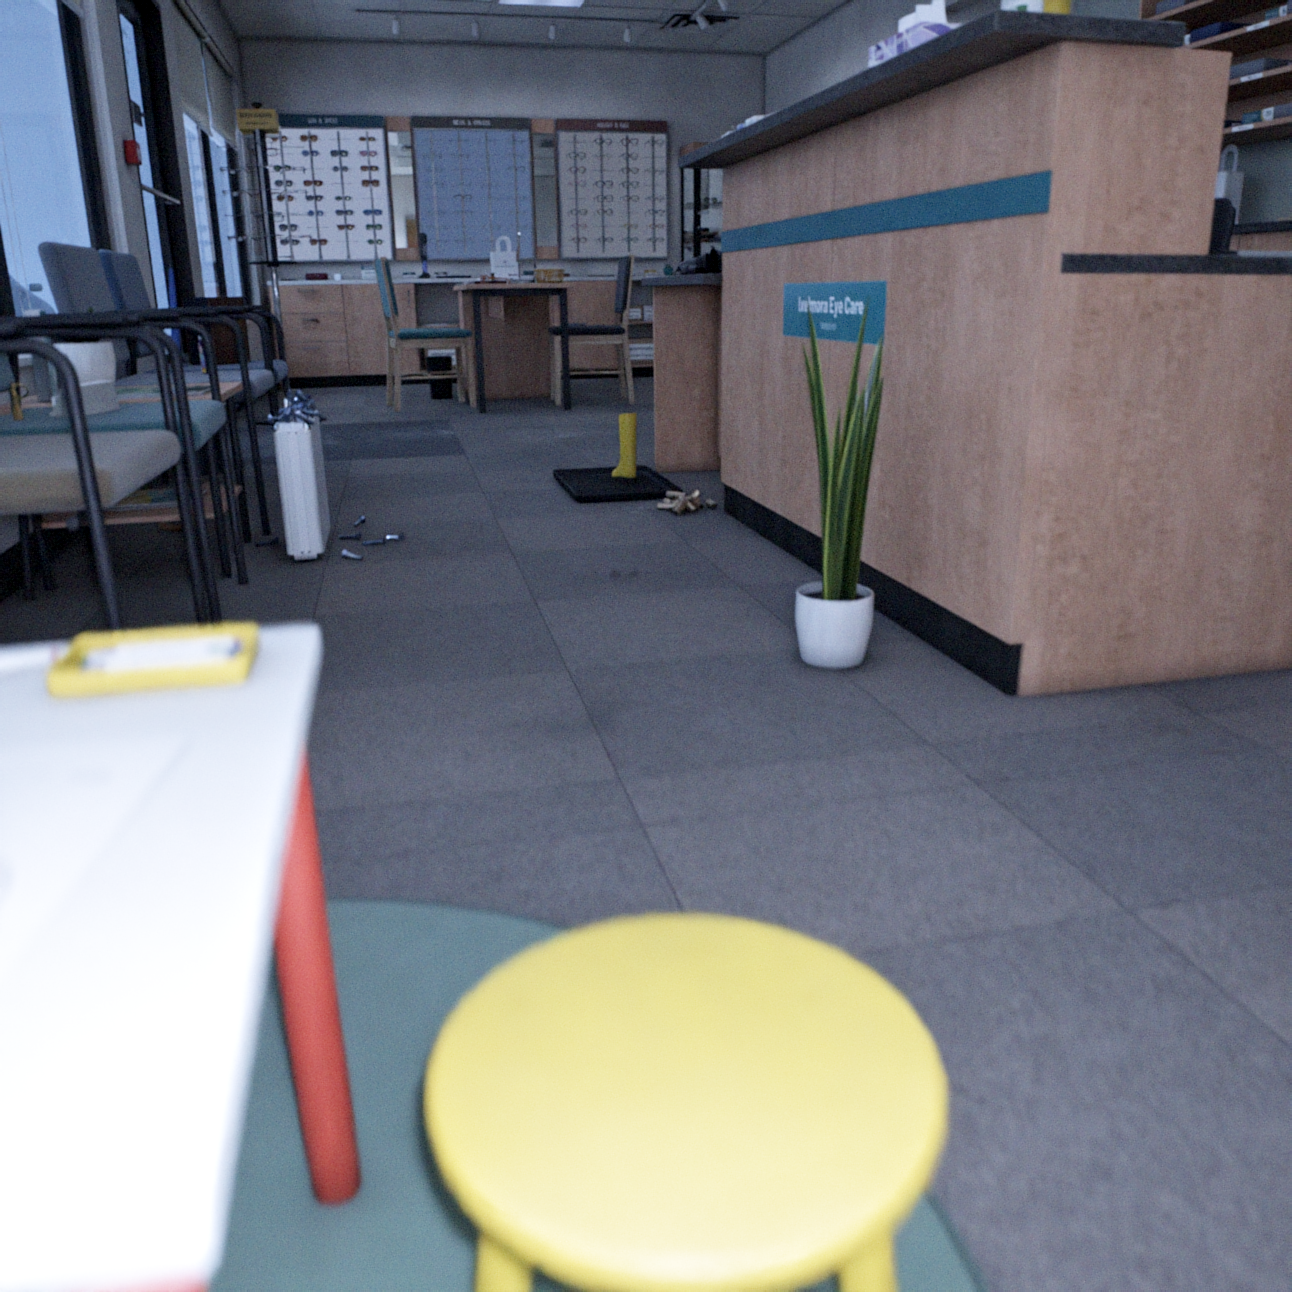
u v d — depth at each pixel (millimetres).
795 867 1338
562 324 6461
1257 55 3886
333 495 3881
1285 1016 1045
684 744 1707
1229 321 1760
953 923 1214
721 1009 621
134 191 4317
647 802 1514
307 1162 877
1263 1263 775
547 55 8519
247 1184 855
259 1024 1047
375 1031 1037
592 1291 760
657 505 3534
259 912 403
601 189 8818
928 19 1977
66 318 1879
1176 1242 796
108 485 1536
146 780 506
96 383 2252
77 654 664
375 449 5034
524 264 8965
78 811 477
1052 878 1304
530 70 8524
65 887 415
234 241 7673
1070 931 1195
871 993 633
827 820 1456
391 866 1351
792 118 2272
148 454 1746
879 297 2219
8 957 370
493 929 1204
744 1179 500
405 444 5188
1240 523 1886
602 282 8751
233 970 364
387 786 1572
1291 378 1821
